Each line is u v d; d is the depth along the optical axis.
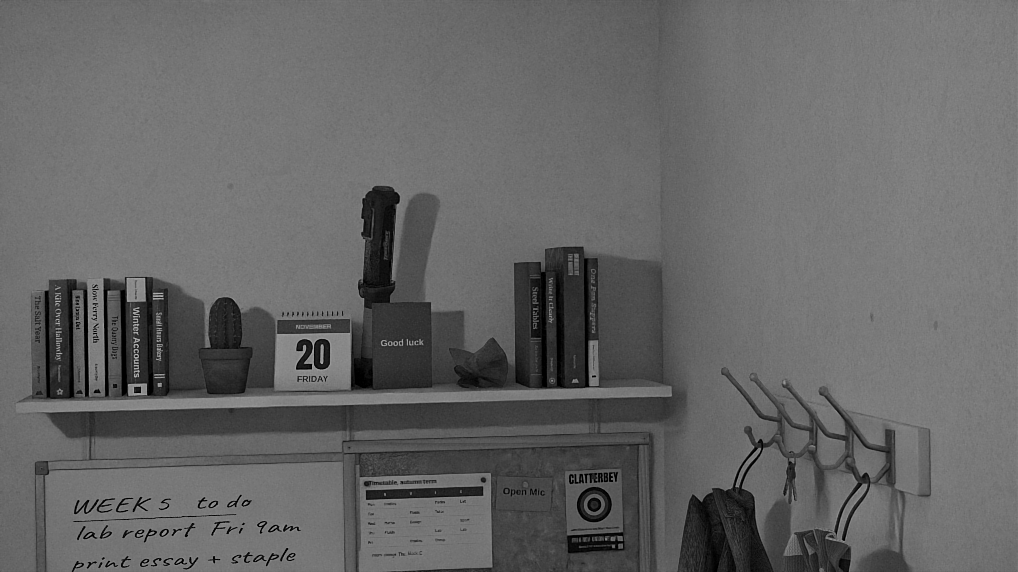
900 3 1.778
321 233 2.758
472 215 2.801
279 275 2.746
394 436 2.781
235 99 2.732
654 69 2.854
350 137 2.765
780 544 2.221
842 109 1.961
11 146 2.671
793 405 2.111
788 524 2.185
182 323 2.720
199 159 2.723
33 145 2.677
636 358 2.852
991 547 1.574
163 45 2.711
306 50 2.751
